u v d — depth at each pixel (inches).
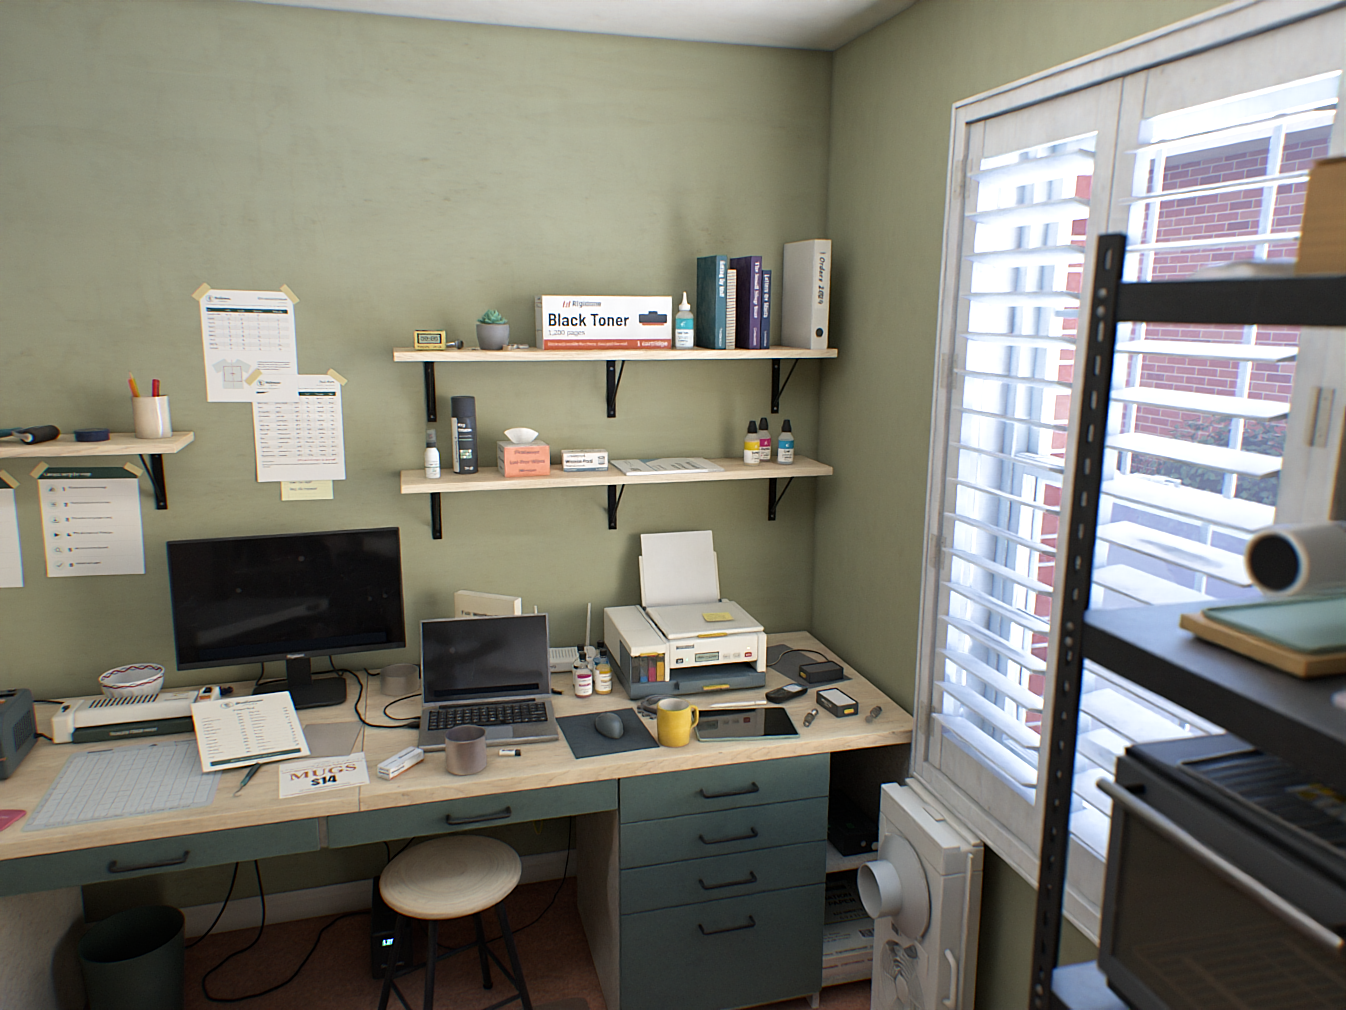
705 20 98.48
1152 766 44.32
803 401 117.90
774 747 91.65
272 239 99.14
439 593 110.92
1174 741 46.26
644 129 106.53
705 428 115.31
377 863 115.54
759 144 110.18
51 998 92.01
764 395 116.42
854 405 109.28
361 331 103.08
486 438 108.76
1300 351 53.32
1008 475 88.15
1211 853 38.72
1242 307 36.04
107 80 92.91
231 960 107.05
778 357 106.15
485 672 99.24
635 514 115.18
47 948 91.40
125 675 101.38
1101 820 72.55
